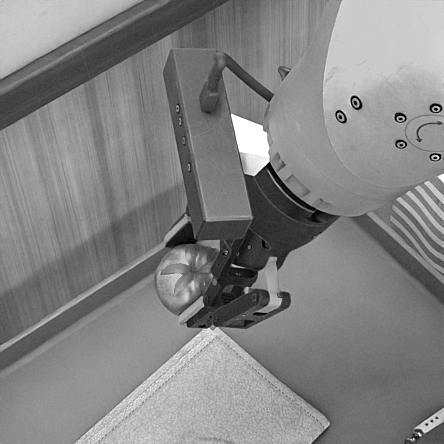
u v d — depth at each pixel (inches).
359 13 26.57
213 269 33.83
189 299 35.52
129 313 47.55
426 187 48.90
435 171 28.25
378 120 26.91
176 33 46.70
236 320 33.86
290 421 44.15
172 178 52.99
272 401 44.67
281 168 29.97
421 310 47.19
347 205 29.84
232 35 49.01
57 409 45.26
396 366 45.82
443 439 43.48
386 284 47.93
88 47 43.31
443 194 48.09
